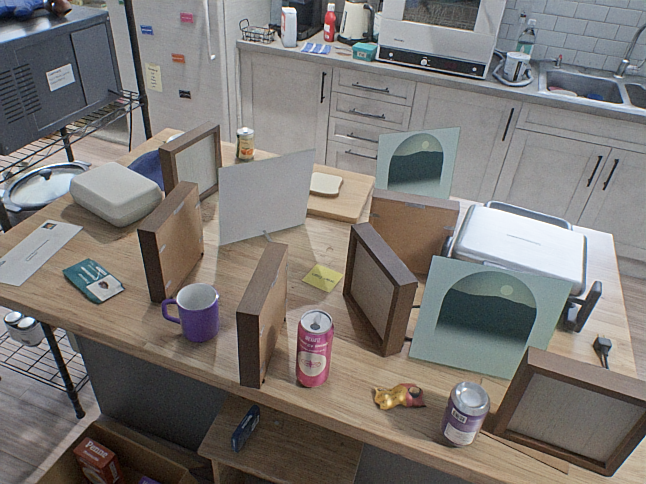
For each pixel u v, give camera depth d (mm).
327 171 1579
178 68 2769
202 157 1385
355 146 2837
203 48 2645
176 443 1800
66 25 1368
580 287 1085
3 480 1665
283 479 1225
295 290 1167
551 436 861
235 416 1353
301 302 1137
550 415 834
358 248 1060
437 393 964
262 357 913
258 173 1174
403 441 878
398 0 2349
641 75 2654
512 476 840
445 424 859
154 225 998
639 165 2364
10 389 1939
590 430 821
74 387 1782
